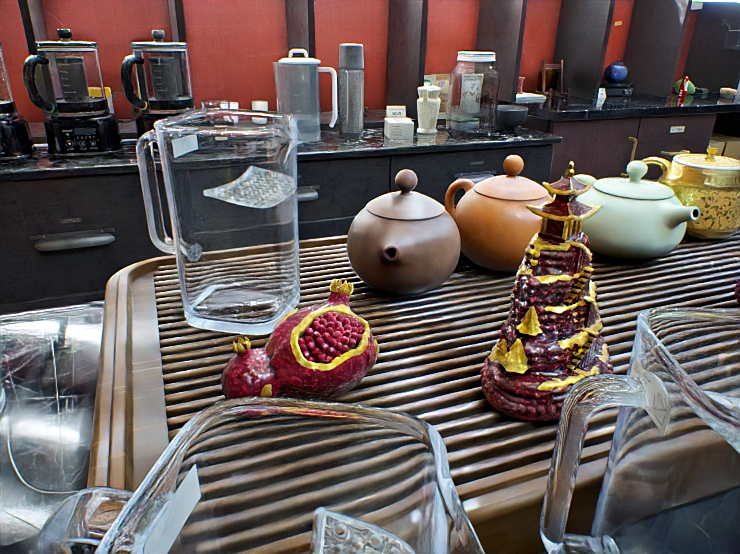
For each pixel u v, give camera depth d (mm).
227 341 385
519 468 272
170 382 344
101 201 1375
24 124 1359
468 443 298
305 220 1591
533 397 302
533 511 263
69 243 1360
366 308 431
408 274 418
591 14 2092
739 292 431
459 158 1694
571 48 2212
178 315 415
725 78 2412
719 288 474
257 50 1892
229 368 304
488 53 1626
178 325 403
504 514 256
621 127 1947
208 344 381
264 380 300
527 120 1946
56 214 1350
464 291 461
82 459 354
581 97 2200
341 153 1535
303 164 1524
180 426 307
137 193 1398
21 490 329
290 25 1849
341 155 1537
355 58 1614
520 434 299
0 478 338
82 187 1347
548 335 310
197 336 388
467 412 321
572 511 275
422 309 435
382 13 1995
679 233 498
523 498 260
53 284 1411
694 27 2512
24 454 357
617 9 2337
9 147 1327
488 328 408
